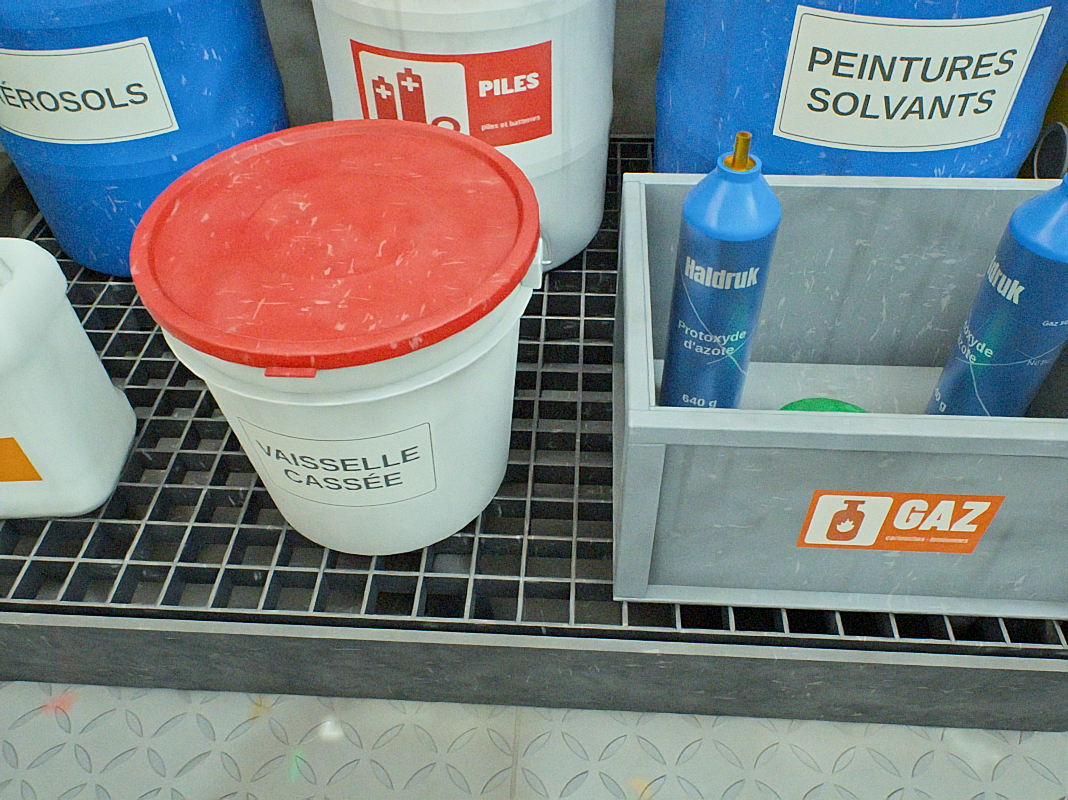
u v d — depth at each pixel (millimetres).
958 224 756
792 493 613
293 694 813
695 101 854
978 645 681
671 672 712
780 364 885
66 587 733
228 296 580
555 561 910
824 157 794
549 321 965
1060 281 626
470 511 755
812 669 689
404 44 799
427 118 847
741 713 783
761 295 696
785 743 779
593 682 741
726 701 760
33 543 938
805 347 869
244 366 564
